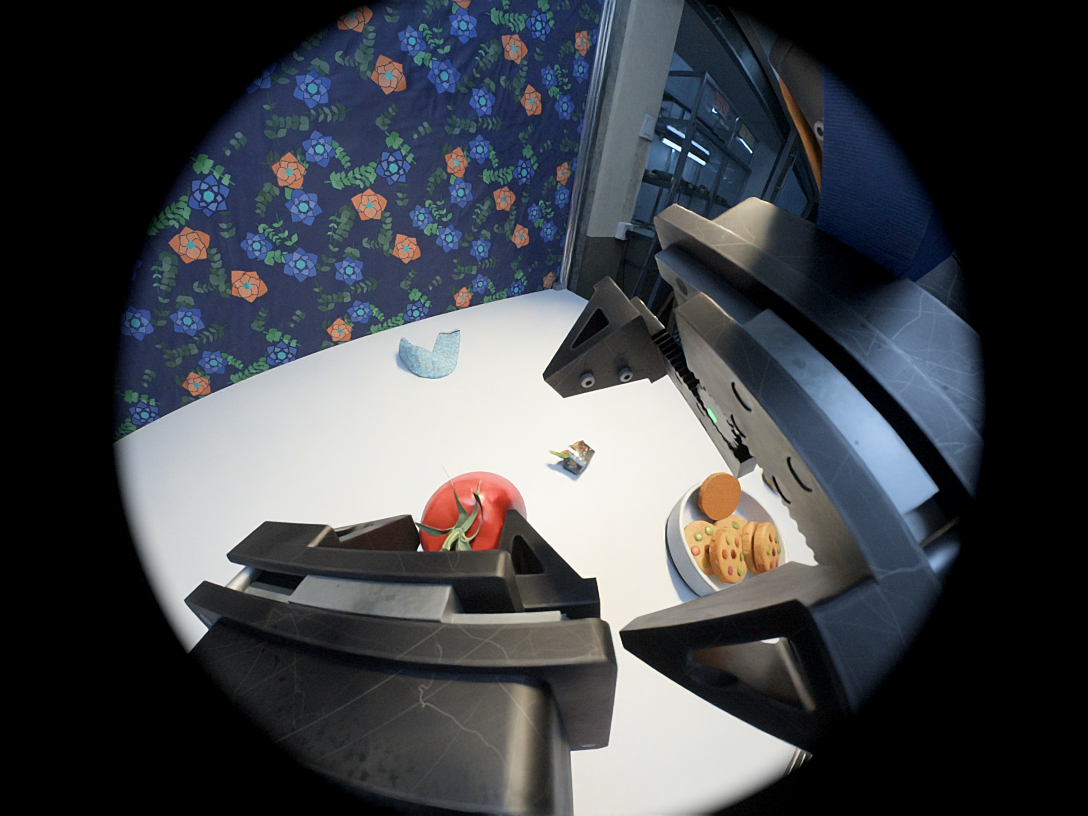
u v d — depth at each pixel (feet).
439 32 1.078
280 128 0.959
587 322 0.345
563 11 1.306
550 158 2.241
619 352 0.338
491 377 2.003
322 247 1.561
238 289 1.308
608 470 1.549
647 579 1.134
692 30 2.857
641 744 0.671
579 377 0.358
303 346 1.854
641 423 1.862
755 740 0.641
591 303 0.355
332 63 0.892
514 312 2.804
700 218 0.199
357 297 1.951
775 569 0.174
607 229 3.480
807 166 8.027
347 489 1.235
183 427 1.229
